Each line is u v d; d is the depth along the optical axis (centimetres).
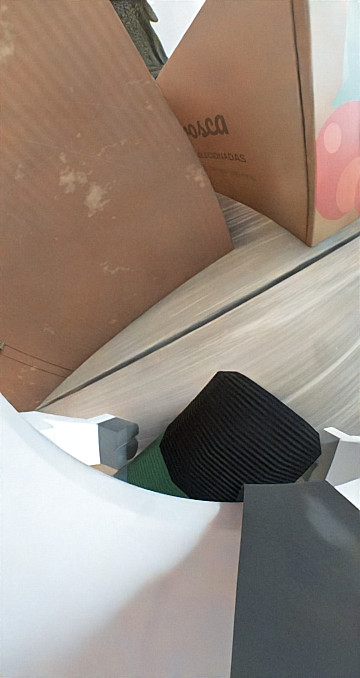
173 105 5.3
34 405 14.1
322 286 7.4
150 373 10.1
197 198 7.1
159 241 8.4
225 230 9.3
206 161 10.9
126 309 11.0
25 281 5.9
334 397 5.3
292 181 5.5
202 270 11.4
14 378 9.7
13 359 8.6
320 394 5.8
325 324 6.8
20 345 8.2
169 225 7.8
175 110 5.8
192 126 7.0
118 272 8.7
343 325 6.2
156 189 6.0
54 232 5.3
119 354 11.6
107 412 10.3
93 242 6.7
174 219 7.7
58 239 5.6
